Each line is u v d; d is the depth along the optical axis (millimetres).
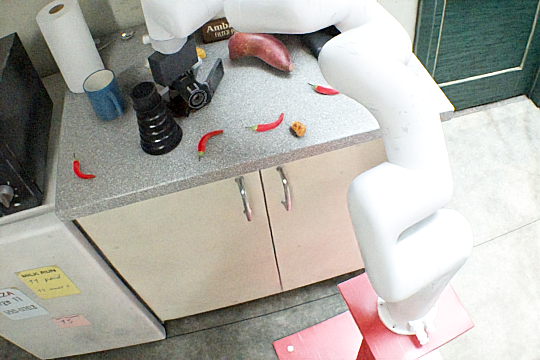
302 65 1049
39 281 1057
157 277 1231
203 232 1110
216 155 904
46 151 1020
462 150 1982
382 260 579
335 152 998
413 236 613
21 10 1090
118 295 1205
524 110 2099
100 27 1222
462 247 608
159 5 749
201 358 1528
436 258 597
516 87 2093
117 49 1183
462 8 1635
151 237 1073
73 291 1133
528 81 2079
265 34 1023
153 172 894
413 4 1432
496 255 1640
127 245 1075
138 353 1554
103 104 959
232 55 1059
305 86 1002
